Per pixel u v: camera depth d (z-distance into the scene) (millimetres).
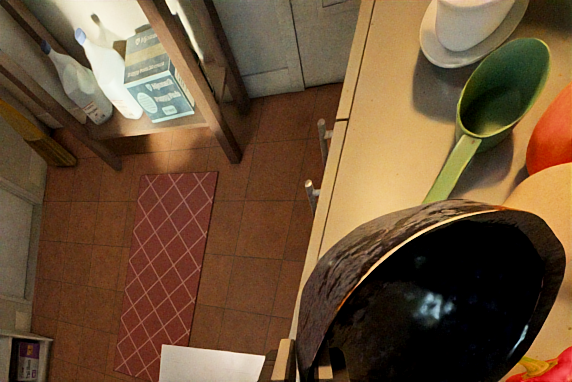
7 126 1531
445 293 131
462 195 260
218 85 1043
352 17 861
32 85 1084
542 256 80
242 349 1265
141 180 1448
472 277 114
